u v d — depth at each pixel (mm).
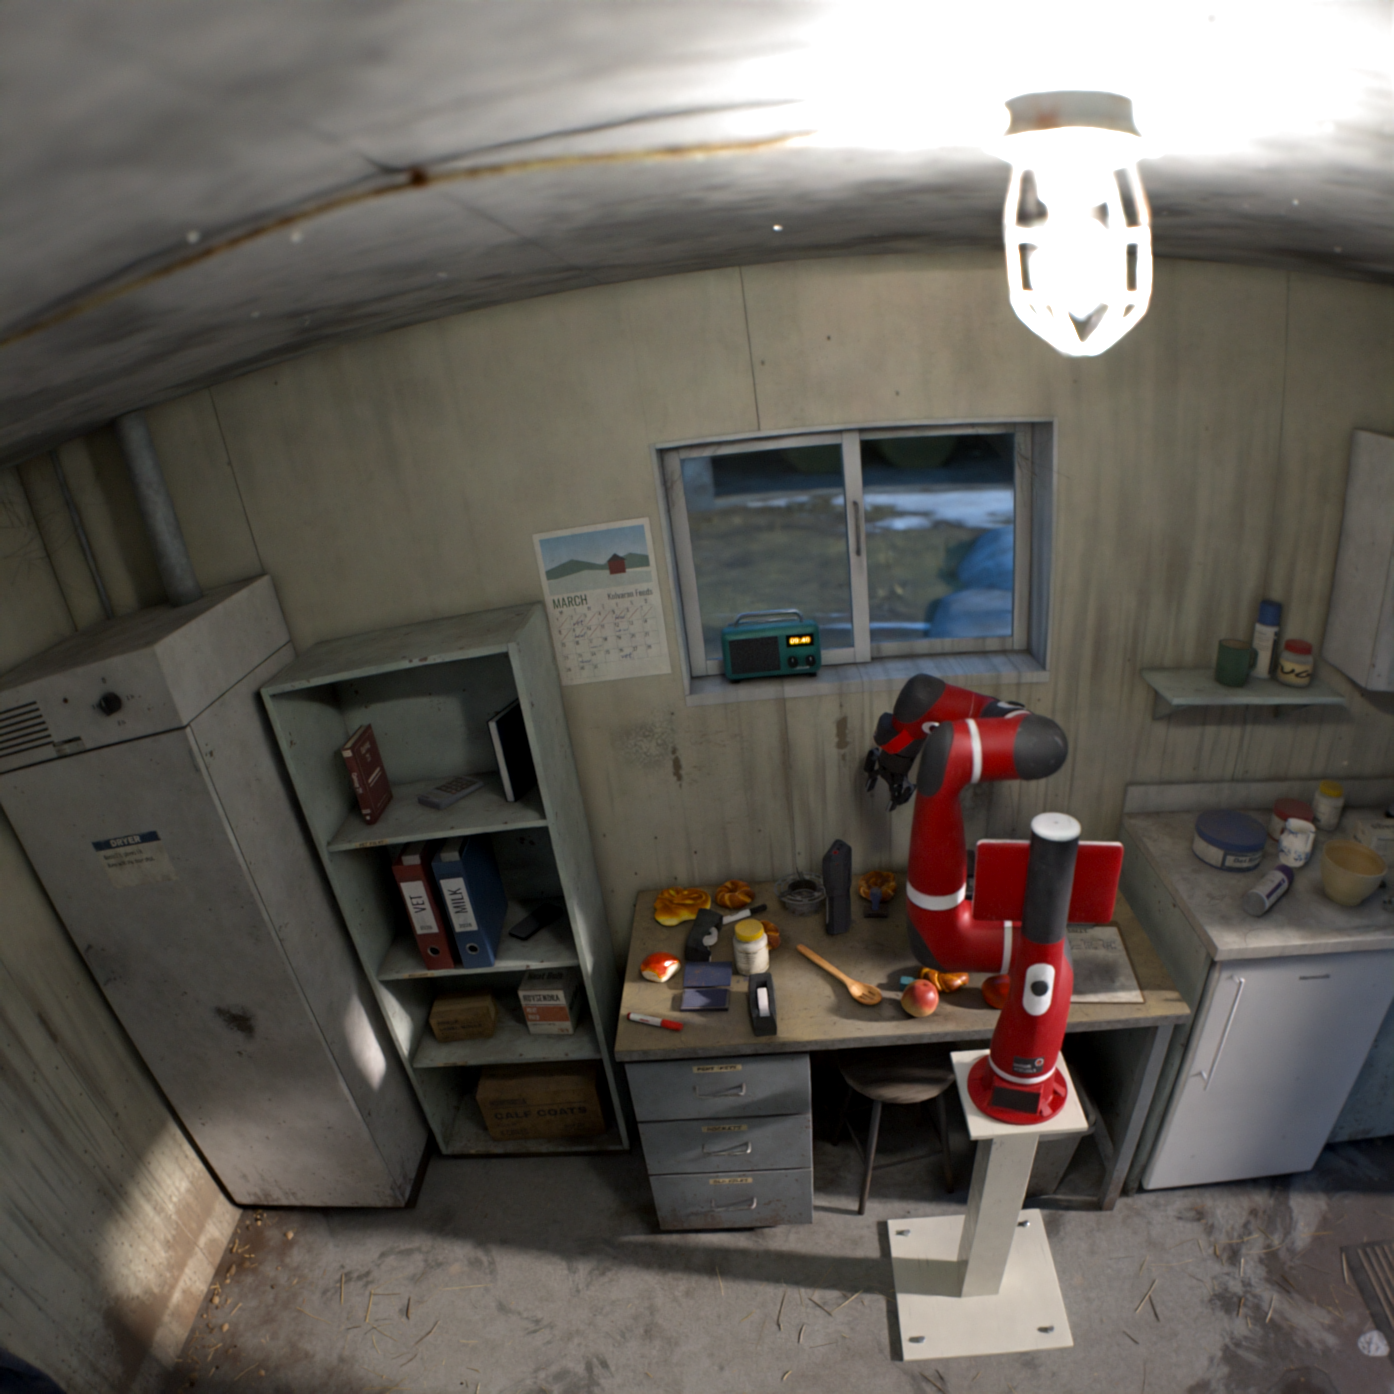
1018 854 1437
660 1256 2425
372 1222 2666
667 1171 2263
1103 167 433
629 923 2563
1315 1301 1899
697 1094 2041
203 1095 2364
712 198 788
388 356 1654
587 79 378
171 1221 2404
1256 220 802
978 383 1591
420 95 358
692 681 2190
